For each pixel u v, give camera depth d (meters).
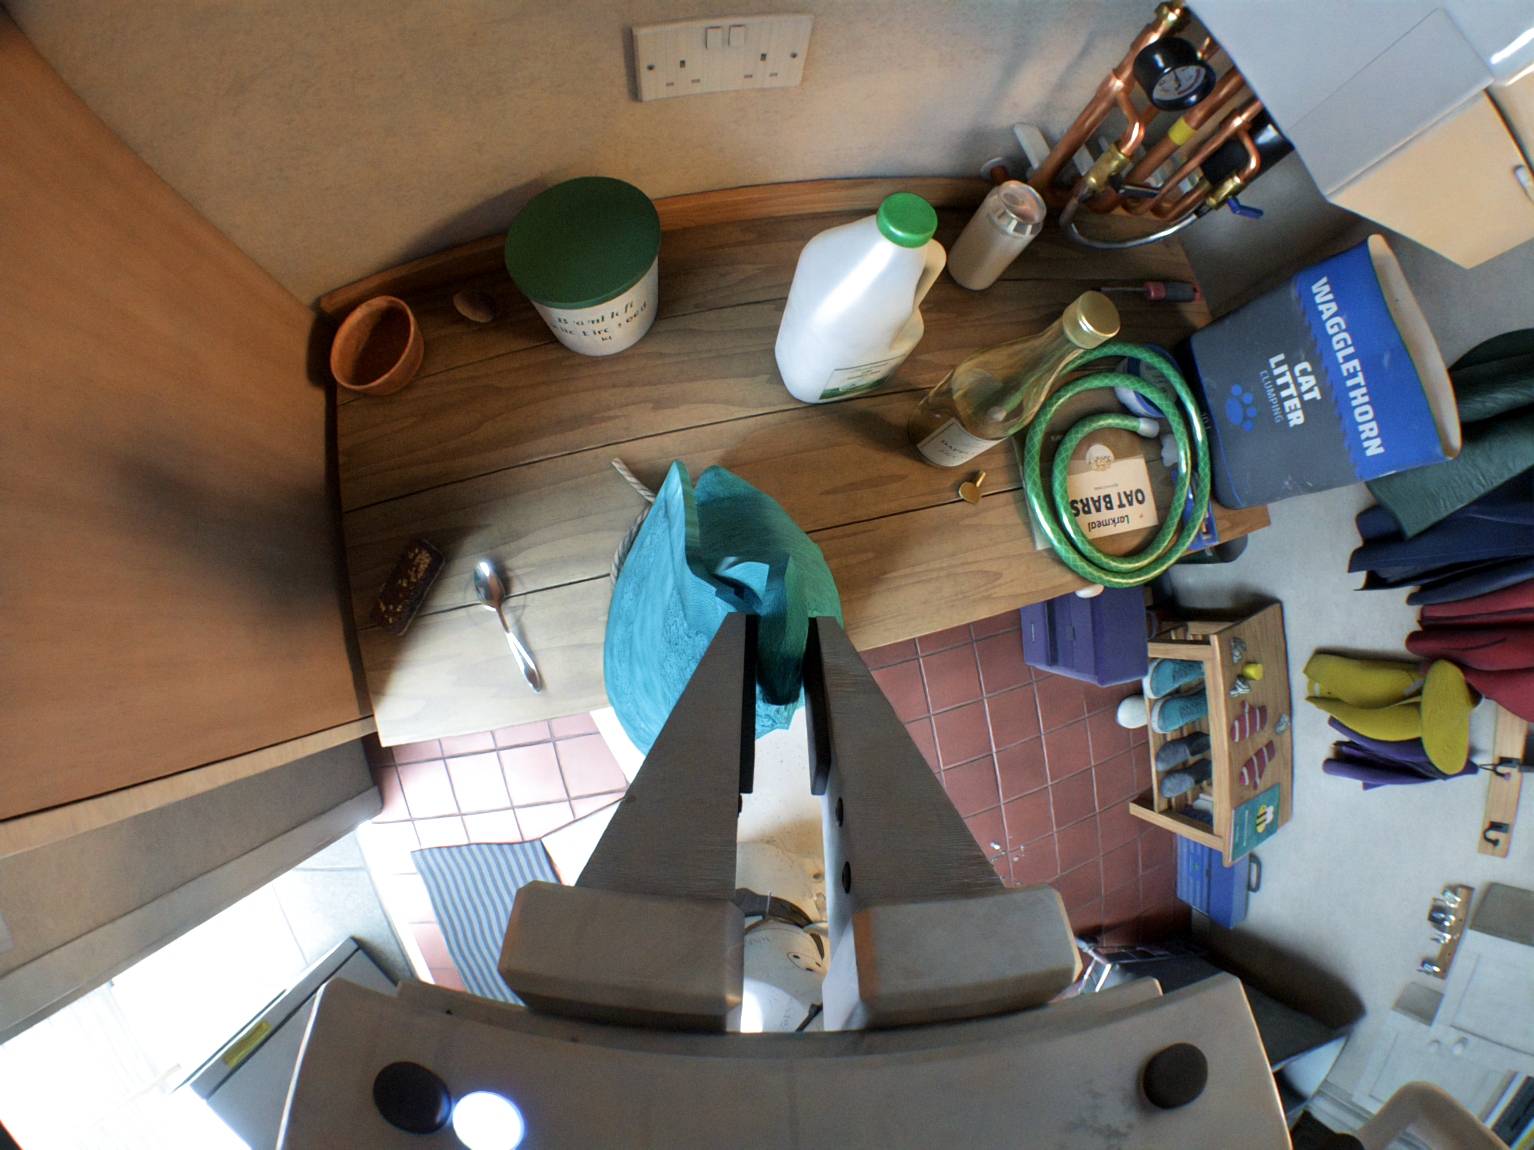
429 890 1.249
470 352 0.570
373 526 0.541
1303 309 0.441
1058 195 0.642
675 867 0.055
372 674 0.526
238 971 1.092
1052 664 1.359
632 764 1.356
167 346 0.284
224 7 0.139
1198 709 1.333
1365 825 0.854
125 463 0.241
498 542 0.557
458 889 1.266
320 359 0.549
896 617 0.598
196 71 0.170
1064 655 1.336
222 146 0.253
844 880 0.058
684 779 0.067
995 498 0.624
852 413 0.613
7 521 0.123
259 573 0.407
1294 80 0.172
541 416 0.574
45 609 0.153
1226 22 0.191
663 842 0.058
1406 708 0.722
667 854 0.057
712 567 0.137
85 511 0.198
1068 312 0.341
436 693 0.534
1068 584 0.626
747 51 0.376
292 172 0.328
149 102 0.159
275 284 0.446
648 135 0.466
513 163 0.448
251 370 0.412
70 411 0.180
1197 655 1.187
